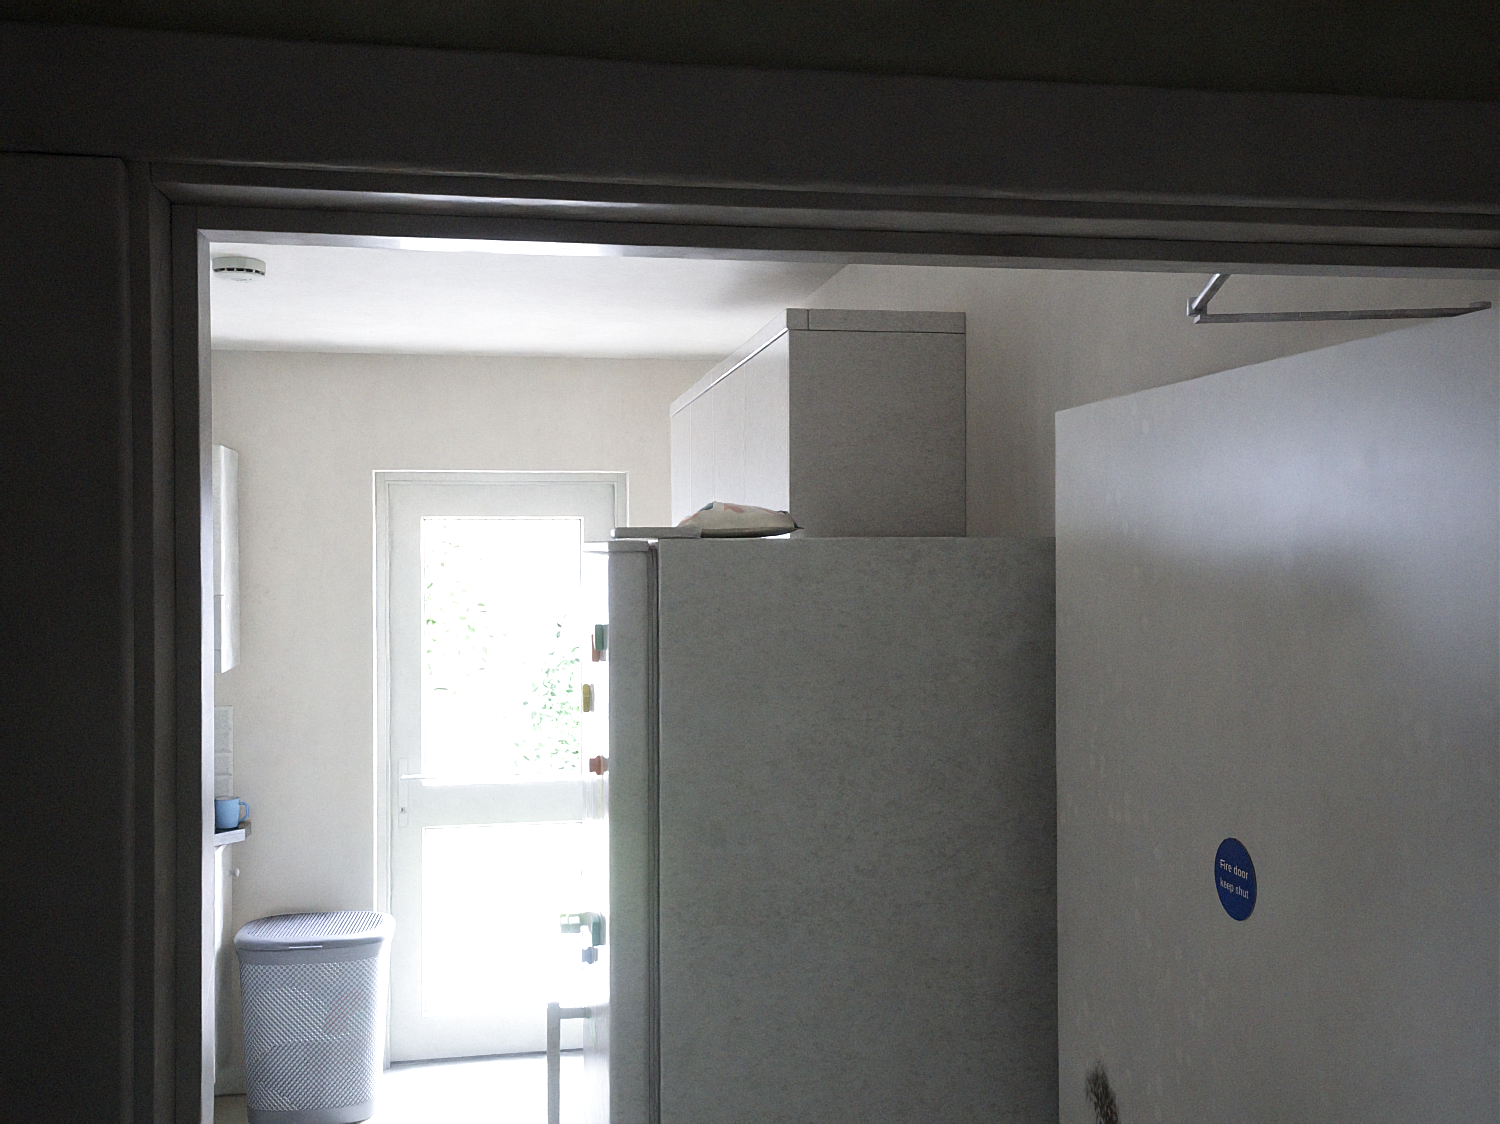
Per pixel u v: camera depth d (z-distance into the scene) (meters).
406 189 0.690
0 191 0.646
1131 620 1.610
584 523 5.259
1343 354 1.208
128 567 0.659
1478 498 1.046
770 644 1.853
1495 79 0.790
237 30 0.676
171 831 0.705
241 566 4.901
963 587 1.897
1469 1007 1.062
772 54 0.721
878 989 1.881
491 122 0.683
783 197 0.722
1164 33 0.757
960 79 0.724
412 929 5.162
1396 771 1.141
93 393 0.653
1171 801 1.518
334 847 4.962
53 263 0.650
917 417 2.539
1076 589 1.761
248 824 4.856
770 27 0.720
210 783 0.737
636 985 1.826
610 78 0.693
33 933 0.651
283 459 4.922
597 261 3.363
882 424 2.528
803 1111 1.865
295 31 0.681
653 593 1.837
